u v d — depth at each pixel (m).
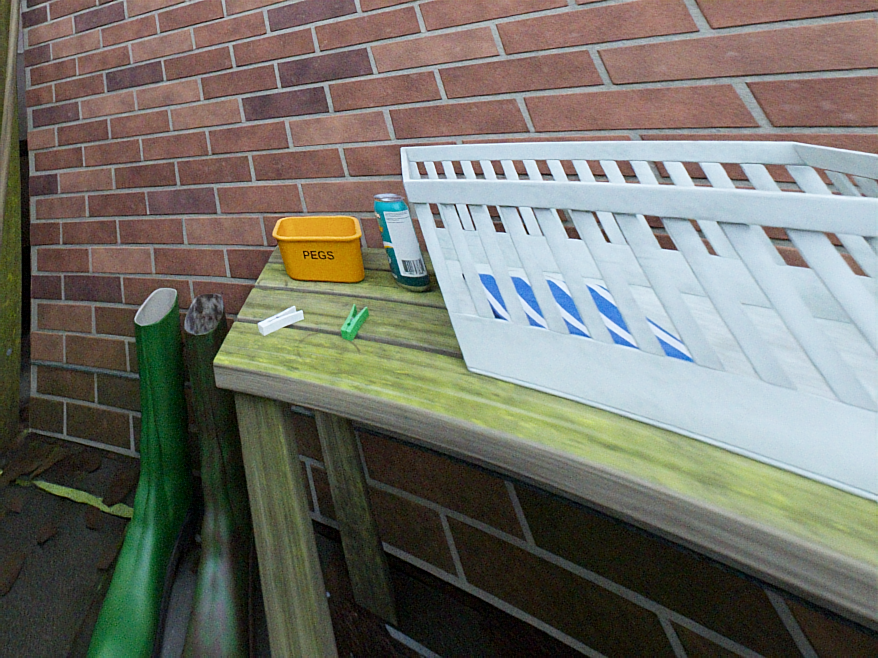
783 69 0.670
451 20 0.834
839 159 0.547
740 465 0.393
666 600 0.679
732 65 0.686
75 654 0.753
